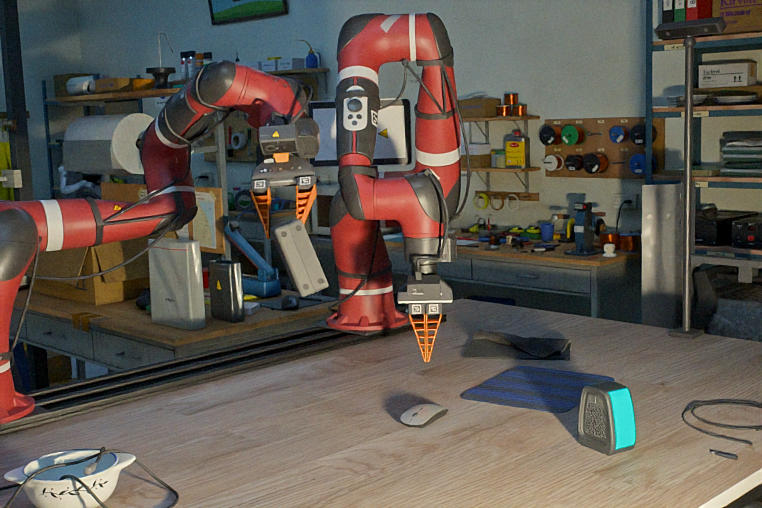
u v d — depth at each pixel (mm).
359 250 2365
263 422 1756
